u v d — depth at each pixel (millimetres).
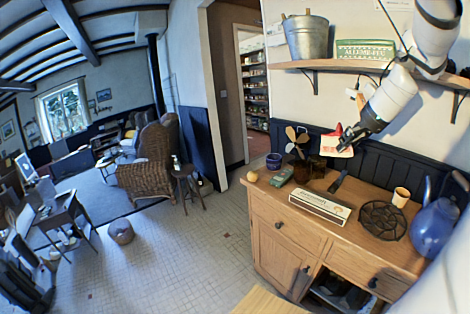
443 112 271
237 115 2316
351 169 652
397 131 453
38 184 1456
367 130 339
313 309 653
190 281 998
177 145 2054
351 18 425
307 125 775
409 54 154
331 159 728
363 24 401
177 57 1915
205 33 1356
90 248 1137
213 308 802
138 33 1815
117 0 1115
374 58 336
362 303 434
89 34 1565
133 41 2732
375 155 541
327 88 650
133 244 1293
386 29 340
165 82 2673
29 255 560
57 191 2104
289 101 848
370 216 401
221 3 1624
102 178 2564
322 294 553
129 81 3660
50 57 1352
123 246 1252
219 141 1828
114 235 1328
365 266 340
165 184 1738
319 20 426
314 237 497
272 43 753
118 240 1210
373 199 487
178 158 2193
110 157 2267
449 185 274
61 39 1161
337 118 661
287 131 761
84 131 3184
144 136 1434
